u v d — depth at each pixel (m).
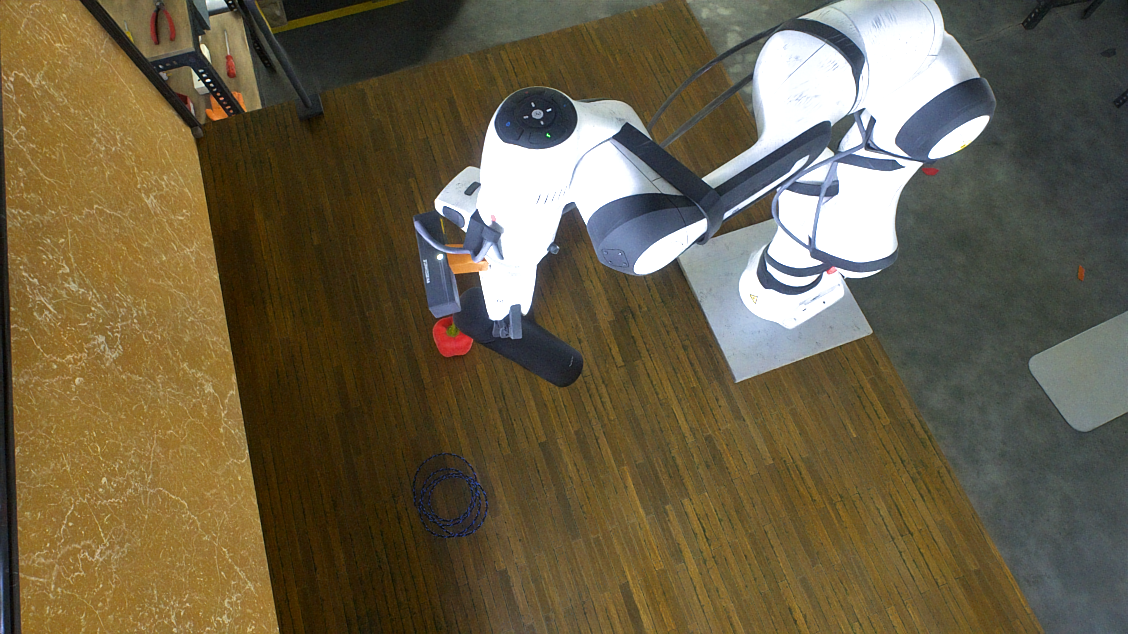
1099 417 2.177
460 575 1.152
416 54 2.737
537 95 0.542
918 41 0.607
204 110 2.246
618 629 1.122
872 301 2.331
